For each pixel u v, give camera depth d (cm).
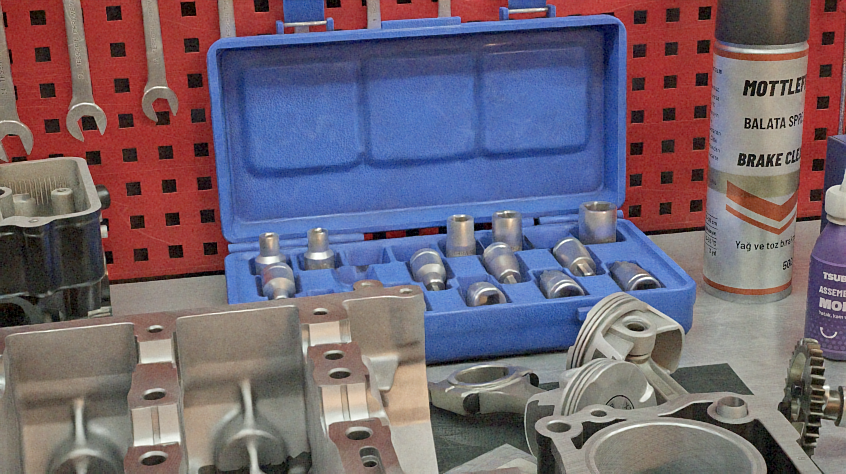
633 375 67.7
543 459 57.6
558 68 96.4
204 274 104.0
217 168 91.7
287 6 90.8
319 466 53.4
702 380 78.9
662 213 109.7
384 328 58.4
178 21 93.5
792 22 84.4
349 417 49.1
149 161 96.5
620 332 73.6
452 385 75.1
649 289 83.7
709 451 57.3
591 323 73.9
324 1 94.9
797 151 88.4
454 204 98.3
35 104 93.6
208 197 98.3
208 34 94.2
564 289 85.5
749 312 89.5
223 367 57.4
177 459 44.0
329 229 94.6
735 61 86.0
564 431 58.4
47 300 82.1
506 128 97.0
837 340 80.6
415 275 88.8
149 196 97.4
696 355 83.0
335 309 56.5
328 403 49.1
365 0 99.0
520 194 99.1
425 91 95.1
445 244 95.1
